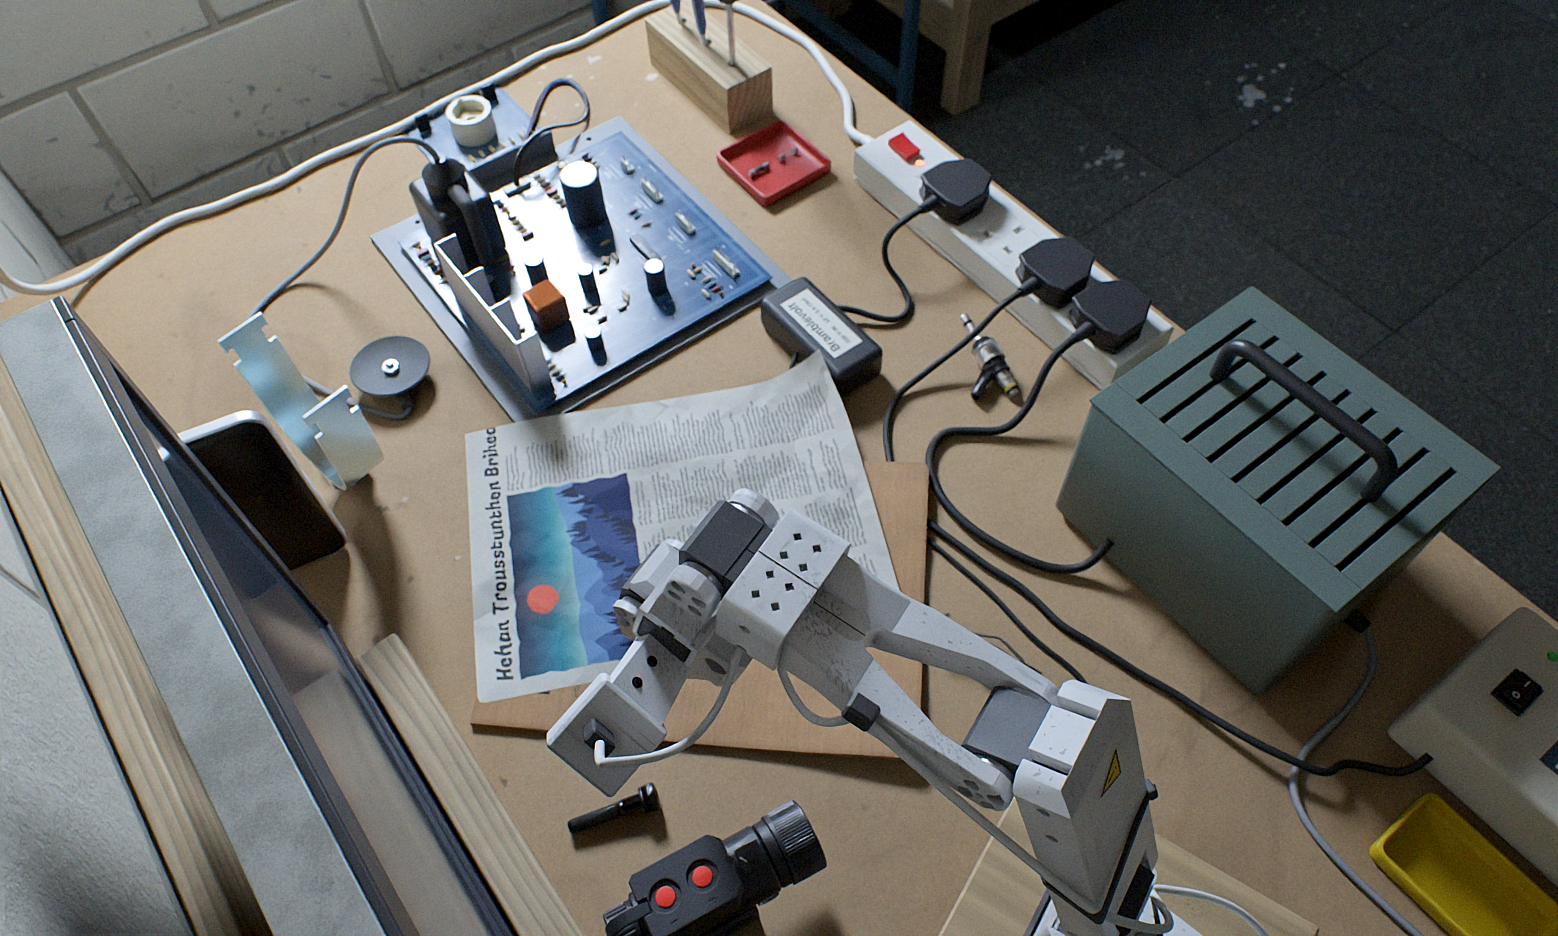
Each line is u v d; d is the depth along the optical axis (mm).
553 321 830
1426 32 2332
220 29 1662
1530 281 1938
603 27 1051
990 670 424
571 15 2030
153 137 1706
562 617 711
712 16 1070
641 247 877
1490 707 615
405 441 795
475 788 618
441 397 817
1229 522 605
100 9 1543
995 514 754
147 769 561
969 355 831
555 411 803
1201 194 2072
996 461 778
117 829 506
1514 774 594
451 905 460
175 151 1742
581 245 887
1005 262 837
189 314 866
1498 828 620
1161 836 633
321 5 1731
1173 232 2018
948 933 589
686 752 665
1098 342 785
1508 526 1665
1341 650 695
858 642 418
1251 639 644
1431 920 606
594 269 872
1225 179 2093
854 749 654
